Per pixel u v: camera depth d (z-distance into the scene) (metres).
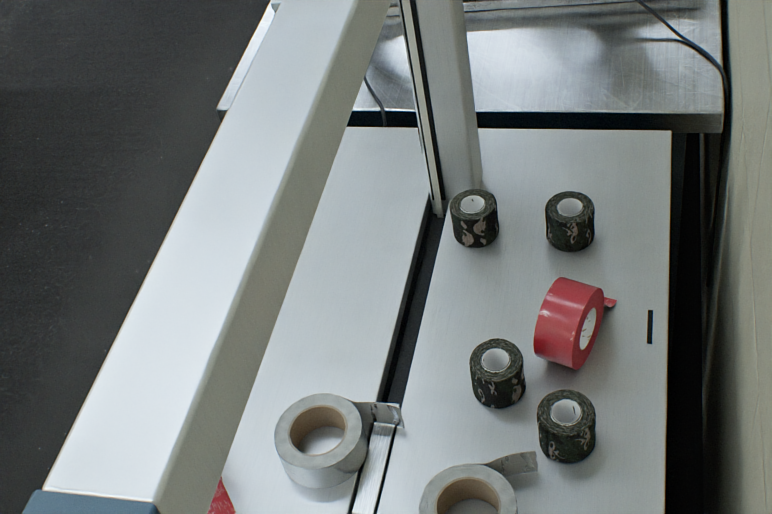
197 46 3.209
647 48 1.516
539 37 1.578
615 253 1.234
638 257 1.223
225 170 0.649
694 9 1.568
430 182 1.328
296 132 0.665
